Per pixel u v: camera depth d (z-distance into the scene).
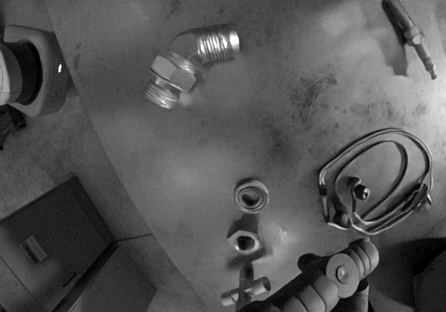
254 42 0.145
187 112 0.171
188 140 0.179
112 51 0.166
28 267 0.857
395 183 0.155
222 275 0.223
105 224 1.551
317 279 0.059
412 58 0.122
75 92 0.536
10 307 0.670
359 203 0.168
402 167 0.150
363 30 0.125
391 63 0.128
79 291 1.122
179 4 0.145
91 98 0.184
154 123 0.180
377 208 0.166
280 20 0.136
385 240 0.174
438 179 0.144
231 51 0.132
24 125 1.399
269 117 0.161
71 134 1.352
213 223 0.201
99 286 1.232
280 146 0.166
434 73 0.111
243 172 0.179
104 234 1.498
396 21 0.116
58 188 1.264
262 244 0.199
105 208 1.501
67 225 1.220
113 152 0.197
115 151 0.196
